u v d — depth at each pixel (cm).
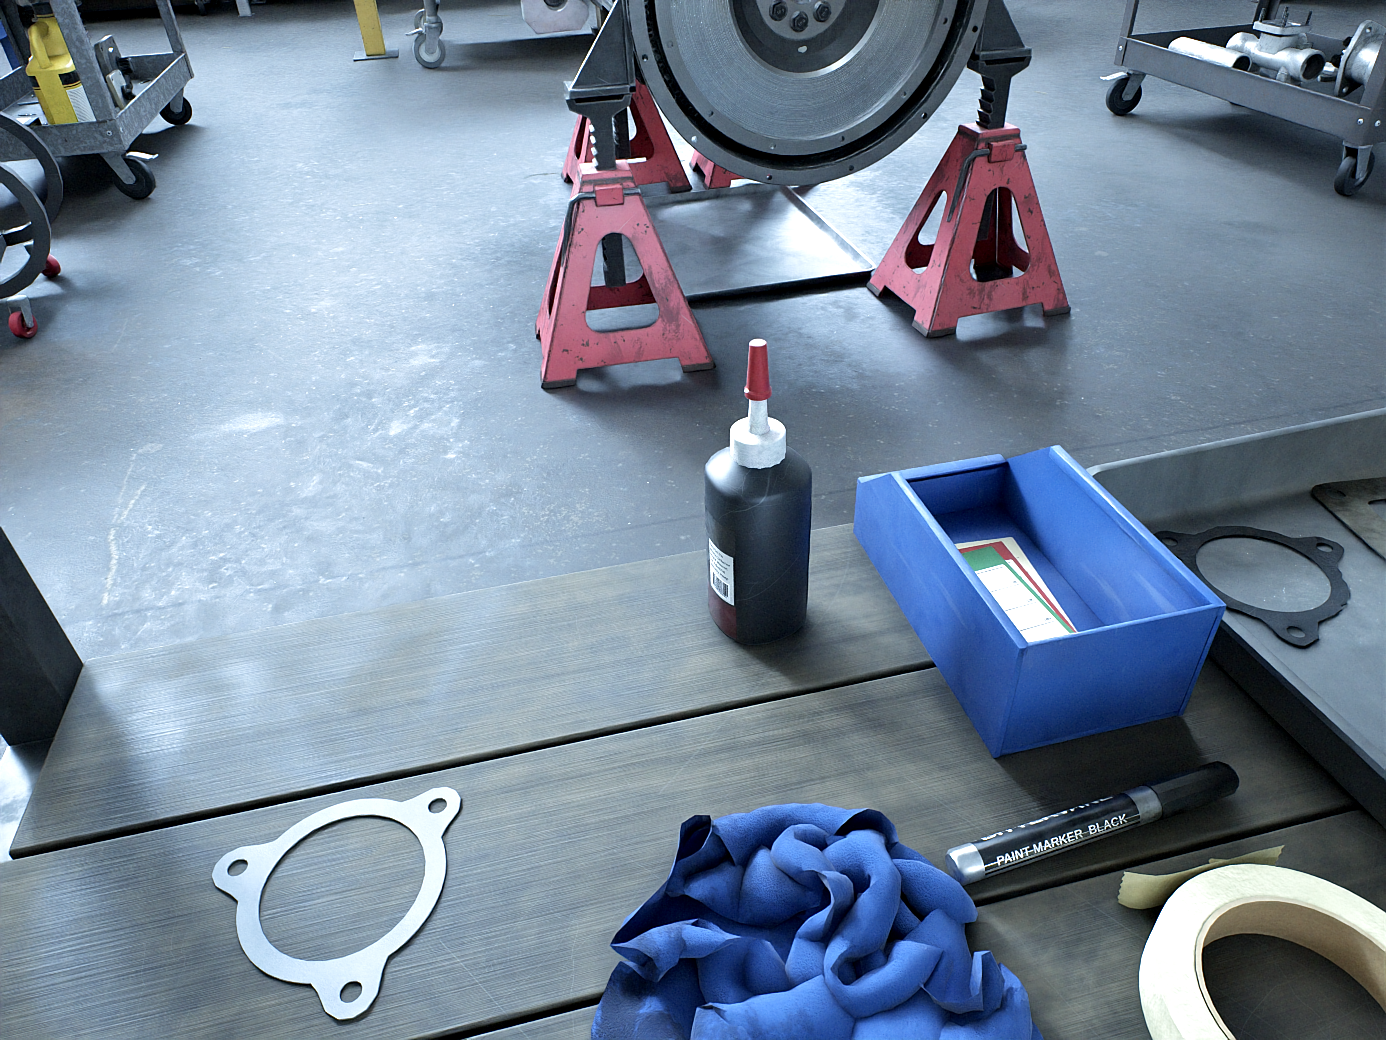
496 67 365.8
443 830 43.8
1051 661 42.7
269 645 54.4
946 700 49.3
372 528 125.6
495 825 44.1
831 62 147.3
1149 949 36.5
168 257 210.7
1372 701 47.8
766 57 145.0
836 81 148.3
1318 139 251.3
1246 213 208.7
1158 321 167.1
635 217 148.3
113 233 225.1
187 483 136.1
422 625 55.3
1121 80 272.5
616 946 36.6
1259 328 163.5
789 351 162.8
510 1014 37.1
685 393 152.2
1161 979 34.9
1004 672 43.4
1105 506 50.3
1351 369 150.7
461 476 135.0
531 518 126.2
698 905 40.4
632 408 148.9
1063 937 38.7
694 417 146.0
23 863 43.4
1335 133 208.2
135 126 246.3
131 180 242.4
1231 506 61.1
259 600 114.6
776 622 51.8
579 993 37.6
